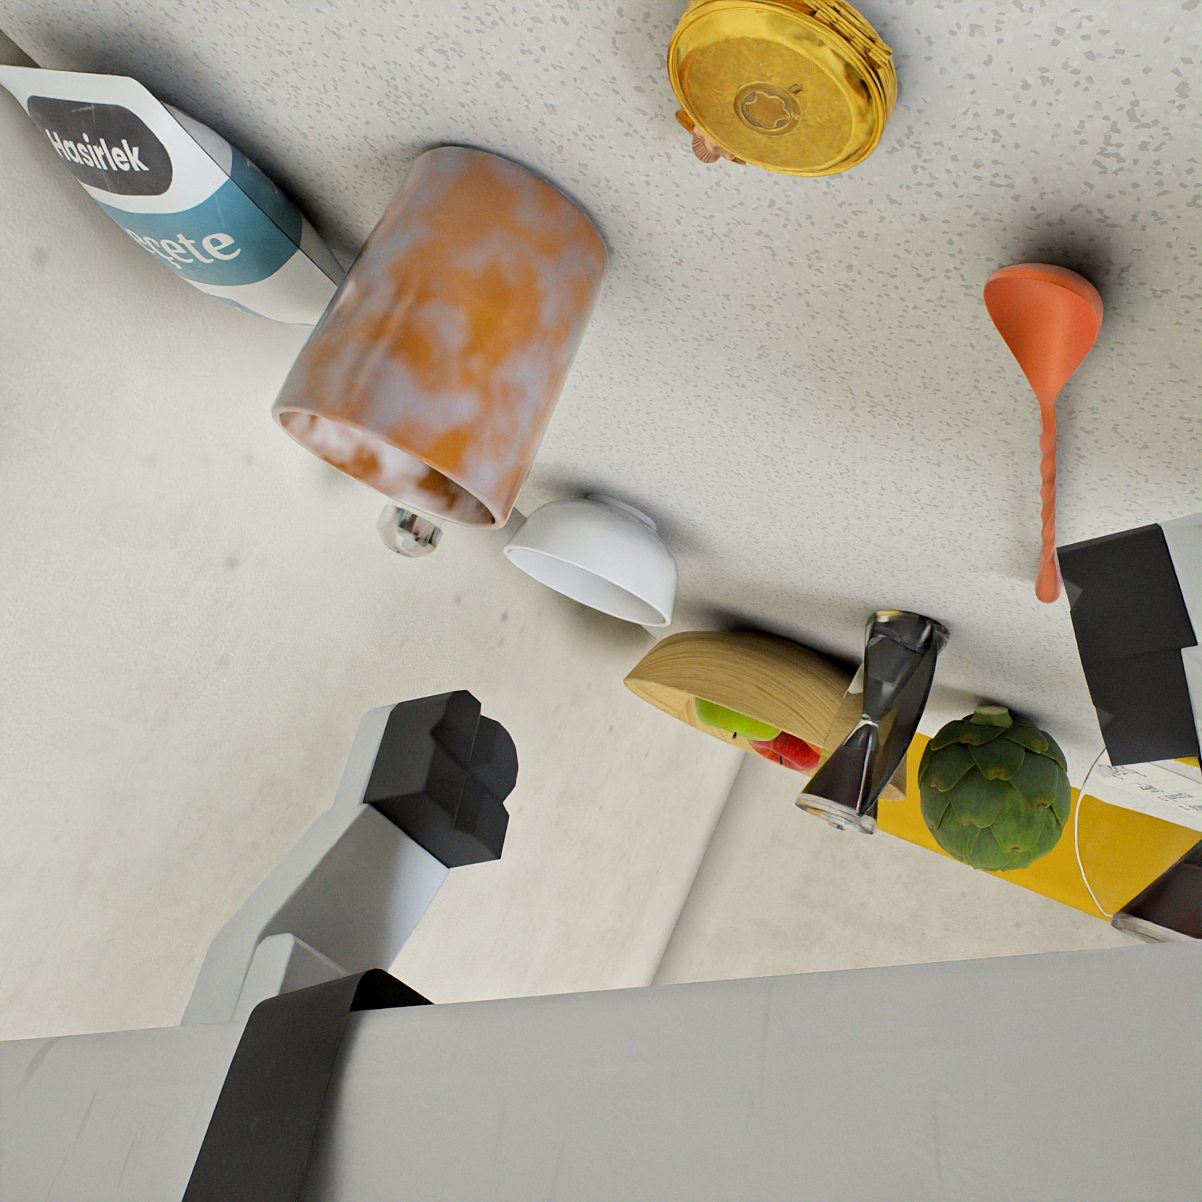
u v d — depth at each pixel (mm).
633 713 1072
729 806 1408
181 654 557
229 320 522
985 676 642
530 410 320
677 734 1192
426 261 305
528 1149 81
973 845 671
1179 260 239
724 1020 81
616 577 579
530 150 307
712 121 239
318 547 621
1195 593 94
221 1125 94
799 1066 75
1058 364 285
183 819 593
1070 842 1090
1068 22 193
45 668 492
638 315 379
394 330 299
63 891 538
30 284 434
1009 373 313
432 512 367
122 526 505
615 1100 80
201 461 532
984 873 1267
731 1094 76
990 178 240
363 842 130
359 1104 91
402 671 725
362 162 357
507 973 1002
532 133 299
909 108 230
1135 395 296
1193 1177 61
